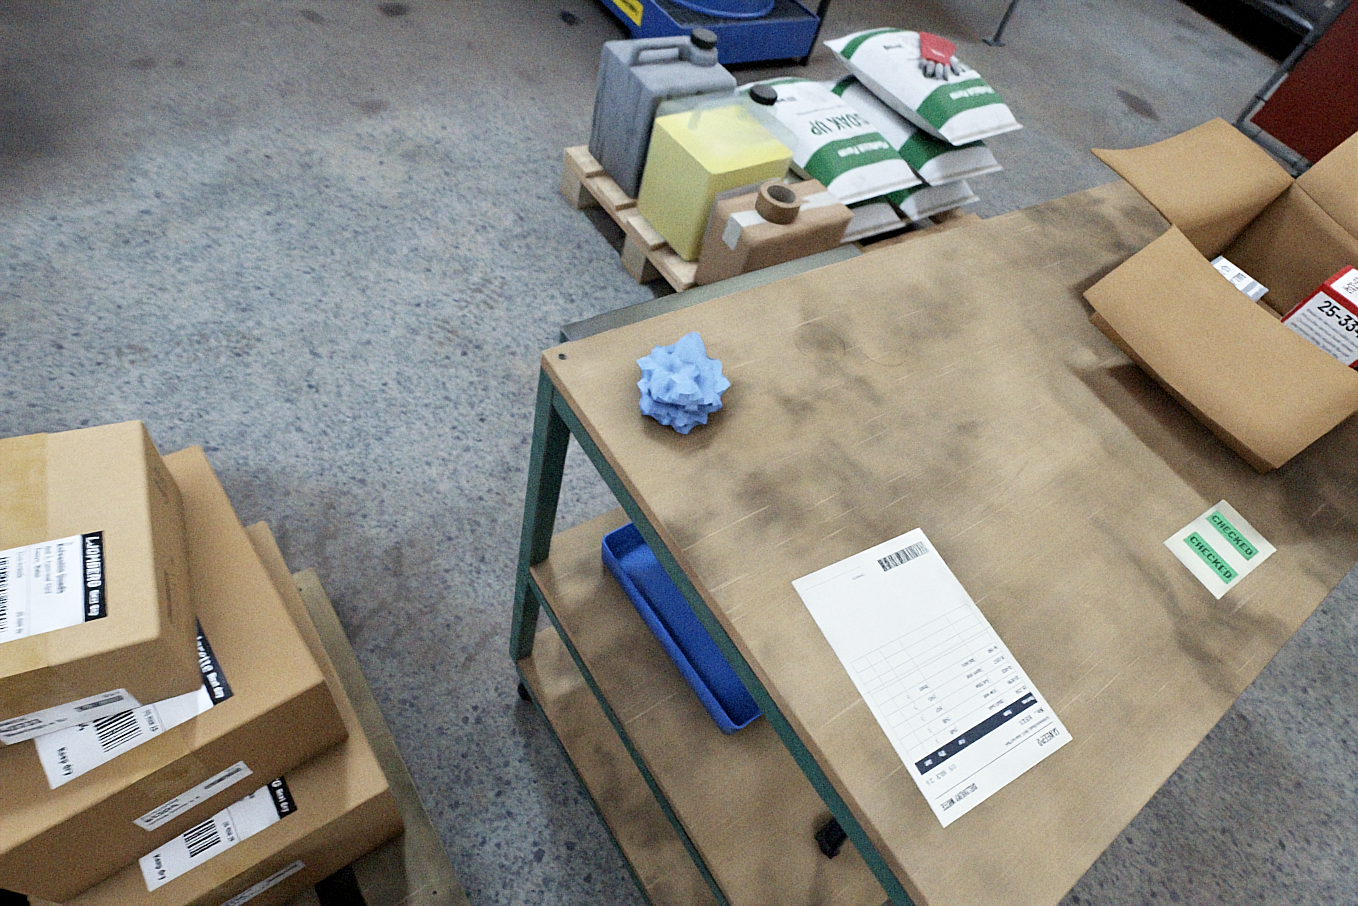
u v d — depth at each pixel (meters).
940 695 0.590
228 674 0.730
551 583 0.986
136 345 1.632
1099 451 0.807
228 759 0.745
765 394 0.738
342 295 1.850
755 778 0.900
